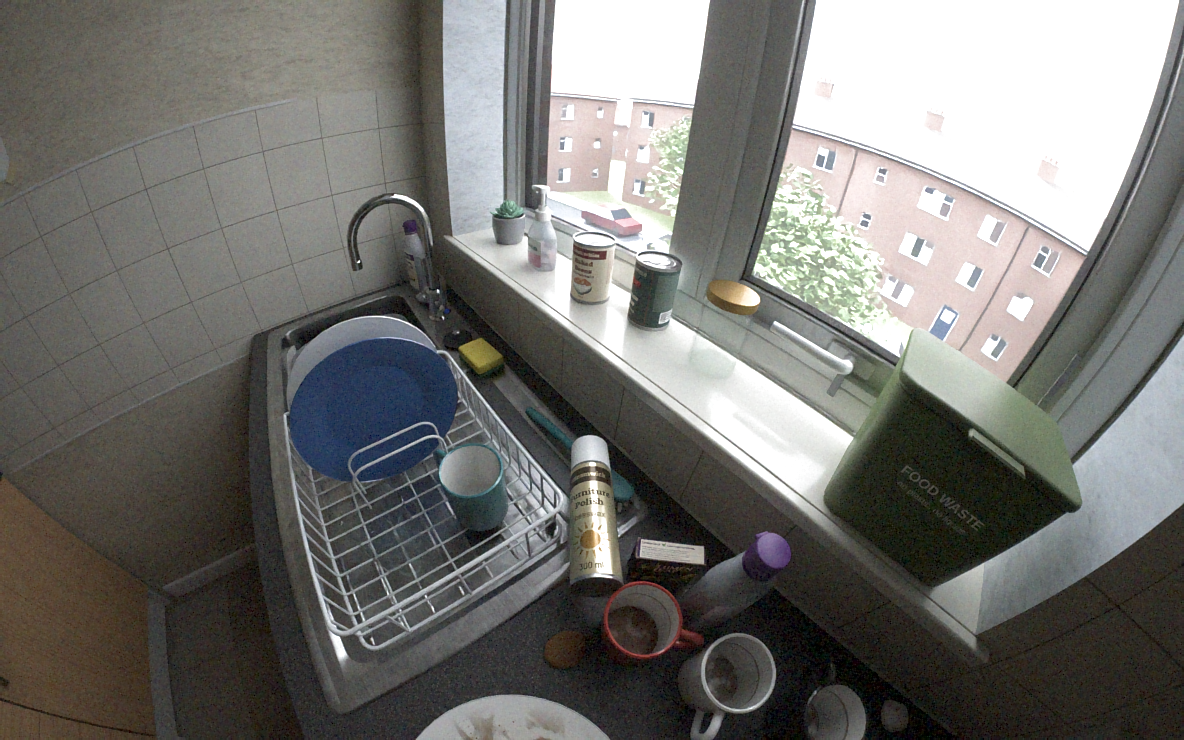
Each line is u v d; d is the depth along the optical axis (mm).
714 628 378
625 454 591
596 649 356
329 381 369
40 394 319
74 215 294
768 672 270
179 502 734
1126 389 136
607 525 382
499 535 467
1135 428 116
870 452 275
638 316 573
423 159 865
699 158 465
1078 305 175
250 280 697
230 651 734
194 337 636
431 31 593
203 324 644
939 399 209
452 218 842
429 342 498
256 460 482
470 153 774
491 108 737
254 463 476
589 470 448
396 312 982
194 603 802
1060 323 200
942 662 232
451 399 507
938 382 226
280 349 723
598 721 290
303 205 710
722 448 401
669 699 311
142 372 548
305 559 378
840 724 235
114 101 266
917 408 226
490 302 819
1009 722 153
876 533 290
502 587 407
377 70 645
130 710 316
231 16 352
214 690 608
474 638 348
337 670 283
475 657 333
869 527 295
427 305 913
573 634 359
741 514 435
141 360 538
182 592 800
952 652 222
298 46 491
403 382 452
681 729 283
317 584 284
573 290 632
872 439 273
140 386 553
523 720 271
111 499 537
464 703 271
